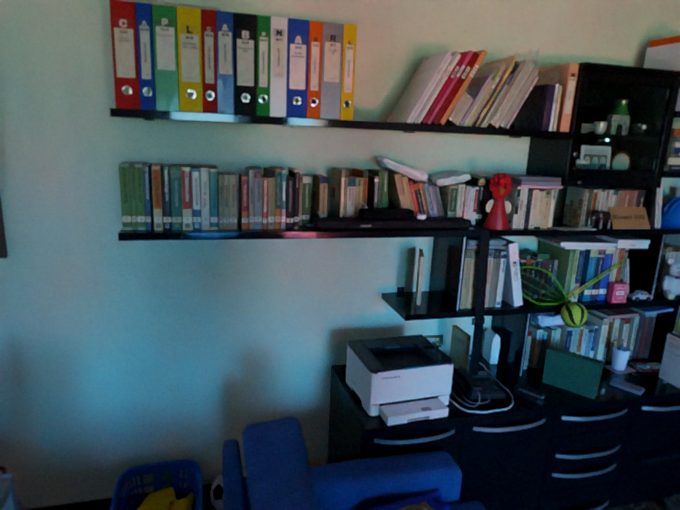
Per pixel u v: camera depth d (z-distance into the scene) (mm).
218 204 1972
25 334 2140
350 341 2313
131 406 2337
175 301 2272
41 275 2100
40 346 2167
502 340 2646
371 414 2088
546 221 2356
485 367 2581
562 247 2379
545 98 2199
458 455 2182
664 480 2574
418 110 2047
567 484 2399
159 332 2287
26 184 2004
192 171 1905
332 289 2457
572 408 2262
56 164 2015
